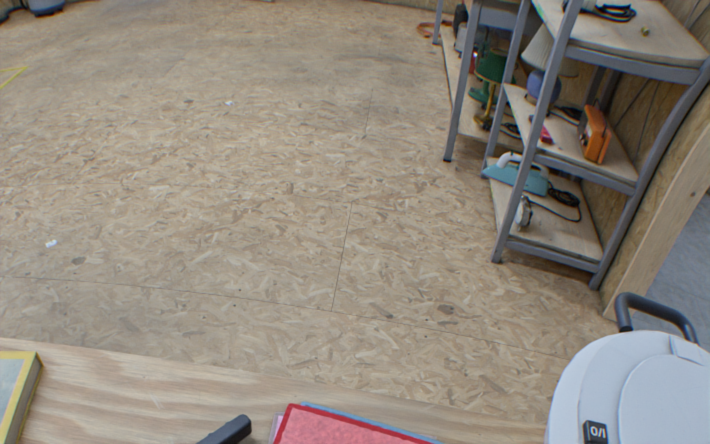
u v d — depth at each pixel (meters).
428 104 2.519
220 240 1.911
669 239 1.365
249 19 3.309
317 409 0.626
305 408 0.627
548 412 1.559
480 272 1.844
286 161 2.172
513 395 1.587
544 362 1.651
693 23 1.146
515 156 1.823
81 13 3.734
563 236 1.786
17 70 3.045
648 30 1.119
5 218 2.049
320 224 1.954
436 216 1.996
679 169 1.165
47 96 2.701
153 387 0.652
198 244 1.902
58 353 0.680
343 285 1.797
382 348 1.667
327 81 2.627
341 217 1.976
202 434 0.620
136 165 2.186
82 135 2.372
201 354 1.657
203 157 2.198
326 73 2.692
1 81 2.960
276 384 0.652
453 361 1.646
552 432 0.240
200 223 1.962
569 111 1.621
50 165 2.241
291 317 1.727
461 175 2.157
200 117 2.399
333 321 1.719
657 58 1.061
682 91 1.161
